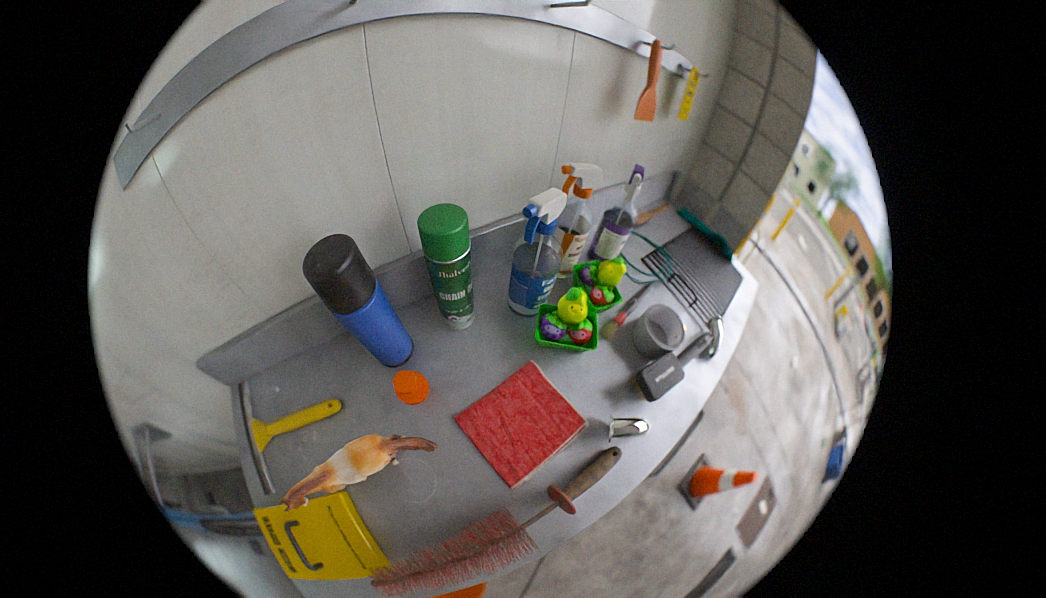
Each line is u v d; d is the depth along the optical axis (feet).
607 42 0.840
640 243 2.074
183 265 0.518
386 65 0.617
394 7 0.413
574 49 0.843
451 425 1.176
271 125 0.524
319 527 0.624
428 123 0.894
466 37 0.650
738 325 1.515
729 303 1.618
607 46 0.864
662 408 1.186
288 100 0.503
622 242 1.642
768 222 8.969
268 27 0.218
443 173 1.127
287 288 1.050
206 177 0.437
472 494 0.948
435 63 0.697
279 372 1.238
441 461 1.052
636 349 1.445
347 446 0.740
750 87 1.080
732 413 3.233
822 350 3.327
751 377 3.651
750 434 2.762
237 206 0.619
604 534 2.285
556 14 0.621
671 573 1.227
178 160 0.281
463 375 1.353
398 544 0.717
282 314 1.091
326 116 0.642
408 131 0.878
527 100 1.010
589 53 0.883
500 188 1.386
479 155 1.147
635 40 0.813
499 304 1.647
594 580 1.646
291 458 0.909
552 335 1.361
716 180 2.307
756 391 3.385
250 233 0.734
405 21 0.502
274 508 0.598
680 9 0.603
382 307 0.981
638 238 2.116
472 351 1.444
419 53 0.635
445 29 0.591
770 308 4.925
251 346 1.029
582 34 0.773
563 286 1.748
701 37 0.841
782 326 4.434
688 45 0.923
